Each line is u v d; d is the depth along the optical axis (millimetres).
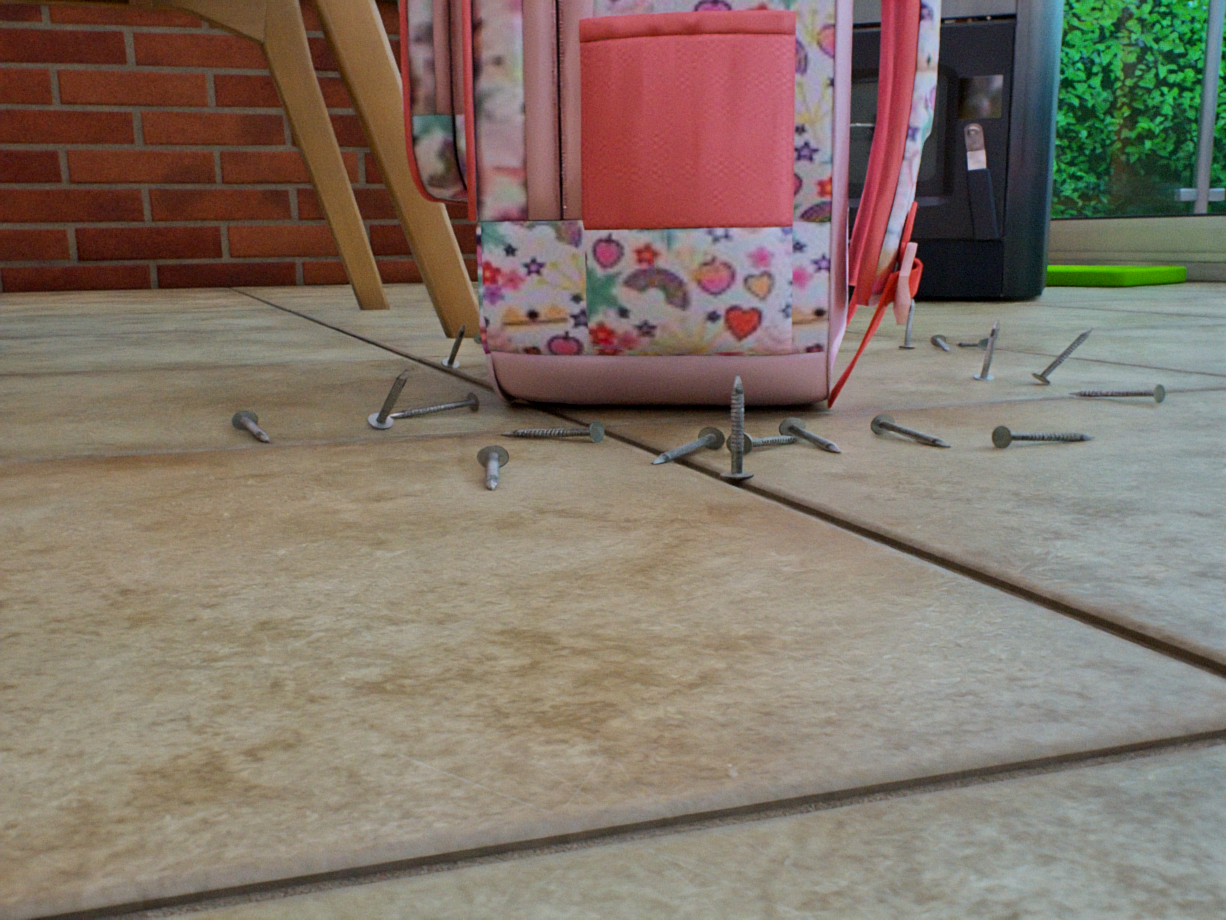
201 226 2136
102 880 150
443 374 709
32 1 1184
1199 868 149
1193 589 263
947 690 208
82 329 1135
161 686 215
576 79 485
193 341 975
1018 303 1341
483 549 306
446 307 962
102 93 2045
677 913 140
